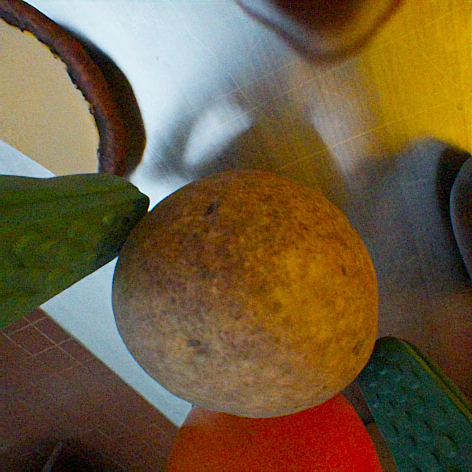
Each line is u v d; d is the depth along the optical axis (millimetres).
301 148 85
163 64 74
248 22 71
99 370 1419
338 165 88
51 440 1680
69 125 68
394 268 108
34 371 1399
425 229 101
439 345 130
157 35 71
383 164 89
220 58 74
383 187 93
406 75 78
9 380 1420
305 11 70
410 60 76
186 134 82
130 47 72
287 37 72
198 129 82
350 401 146
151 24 70
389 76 78
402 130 85
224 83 76
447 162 90
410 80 78
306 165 88
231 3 69
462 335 128
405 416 54
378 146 86
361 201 95
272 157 86
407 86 79
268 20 70
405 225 100
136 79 75
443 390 51
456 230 84
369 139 85
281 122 82
